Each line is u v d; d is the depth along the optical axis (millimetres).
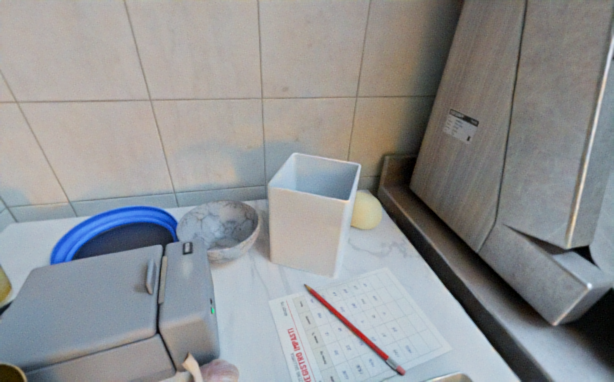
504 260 437
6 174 510
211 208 502
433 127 566
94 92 472
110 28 431
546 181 366
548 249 382
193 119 535
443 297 427
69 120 487
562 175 347
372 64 559
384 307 406
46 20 409
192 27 455
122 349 263
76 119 488
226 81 512
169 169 580
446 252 511
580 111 323
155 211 526
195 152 572
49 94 459
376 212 534
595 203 343
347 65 549
